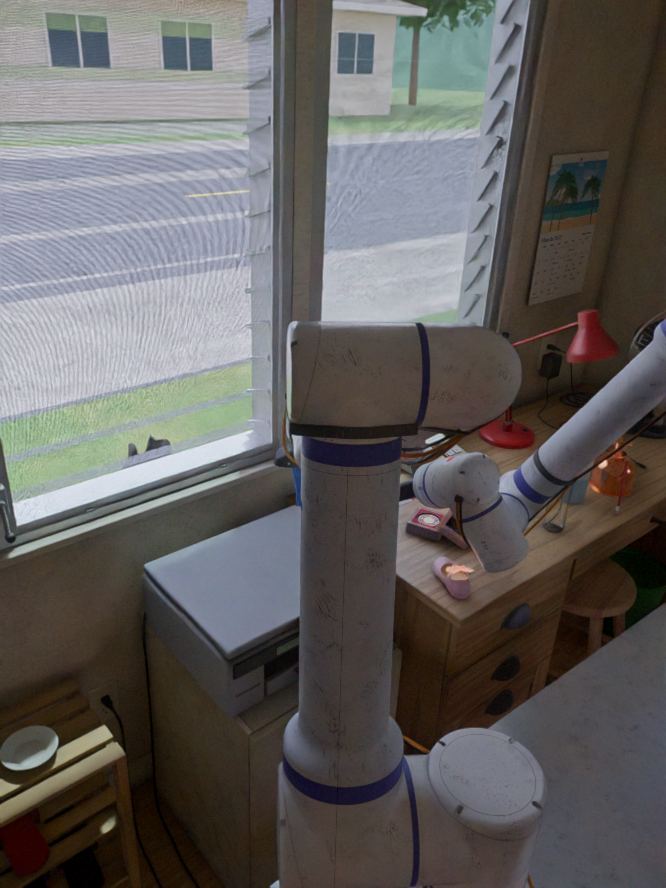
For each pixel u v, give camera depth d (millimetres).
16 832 1581
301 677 939
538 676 1964
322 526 854
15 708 1643
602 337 1944
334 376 794
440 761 1015
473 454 1414
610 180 2369
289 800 958
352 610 872
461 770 1004
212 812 1720
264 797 1529
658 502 1995
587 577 2176
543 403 2531
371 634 888
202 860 1849
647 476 2114
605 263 2539
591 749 1397
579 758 1378
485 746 1040
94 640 1749
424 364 803
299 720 964
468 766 1010
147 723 1972
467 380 808
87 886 1670
